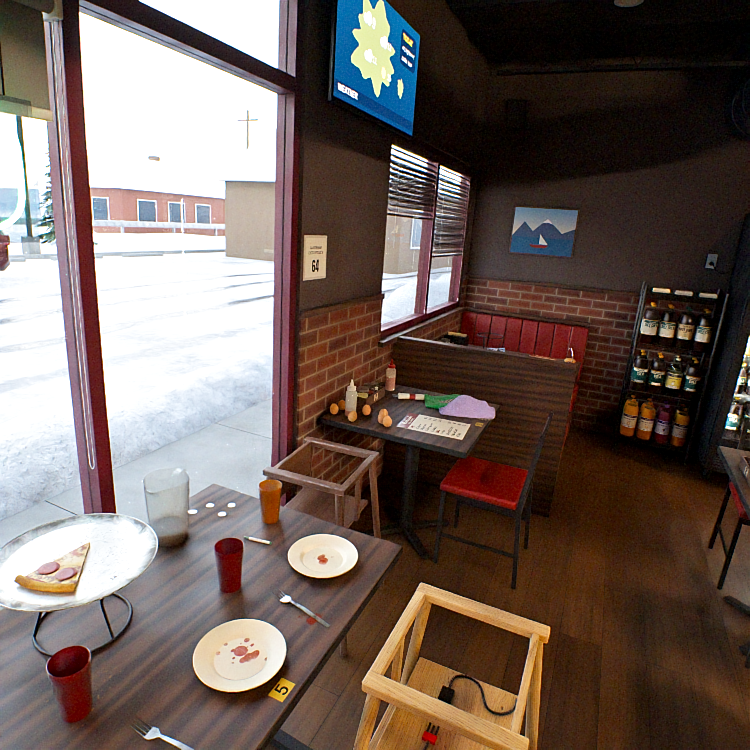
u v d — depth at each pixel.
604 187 4.246
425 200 3.588
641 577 2.676
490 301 4.858
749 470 2.156
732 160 3.828
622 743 1.760
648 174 4.089
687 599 2.522
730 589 2.612
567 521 3.176
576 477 3.774
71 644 1.130
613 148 4.152
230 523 1.636
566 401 2.997
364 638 2.169
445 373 3.282
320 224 2.355
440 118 3.528
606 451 4.276
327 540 1.557
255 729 0.971
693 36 3.452
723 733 1.810
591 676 2.039
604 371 4.562
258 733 0.964
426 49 3.101
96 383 1.448
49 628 1.168
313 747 1.689
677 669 2.091
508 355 3.084
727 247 3.970
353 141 2.494
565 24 3.457
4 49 1.095
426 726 1.261
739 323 3.489
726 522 3.266
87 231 1.340
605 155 4.189
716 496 3.607
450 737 1.236
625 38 3.605
